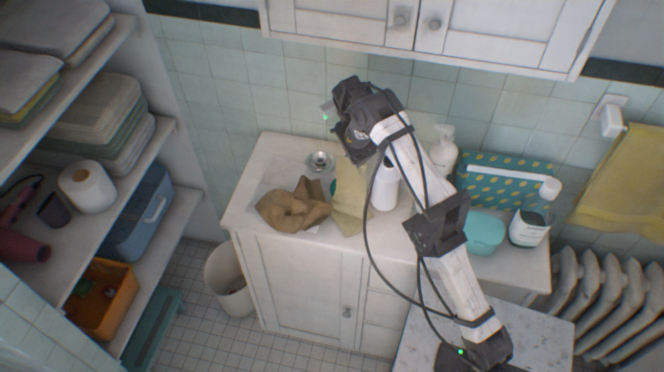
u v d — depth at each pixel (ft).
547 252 3.795
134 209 5.573
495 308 3.580
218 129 4.890
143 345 5.649
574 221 4.315
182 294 6.065
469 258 3.759
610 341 5.108
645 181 3.713
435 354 3.367
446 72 3.695
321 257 4.133
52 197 3.953
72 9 3.625
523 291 3.755
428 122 4.147
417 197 2.632
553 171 4.264
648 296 4.515
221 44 3.994
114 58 4.450
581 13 2.553
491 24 2.743
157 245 5.406
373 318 4.869
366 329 5.150
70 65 3.461
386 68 3.797
